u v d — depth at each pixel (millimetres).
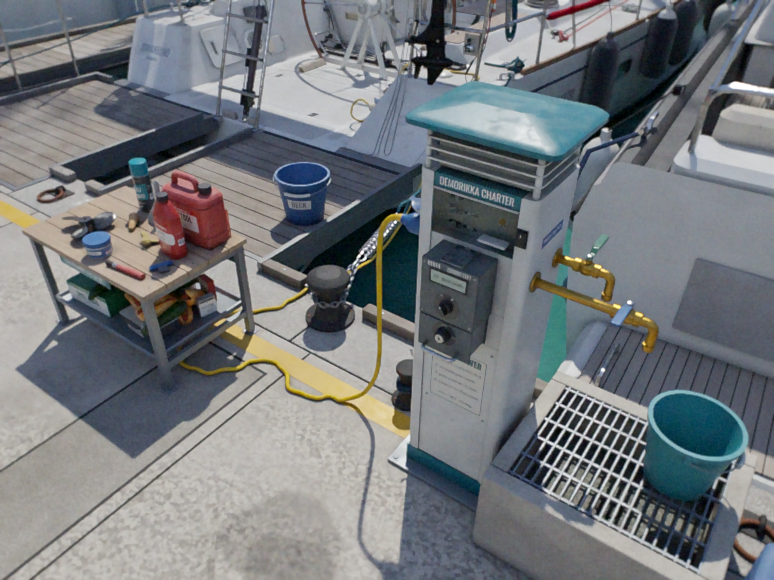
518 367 1635
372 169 3840
